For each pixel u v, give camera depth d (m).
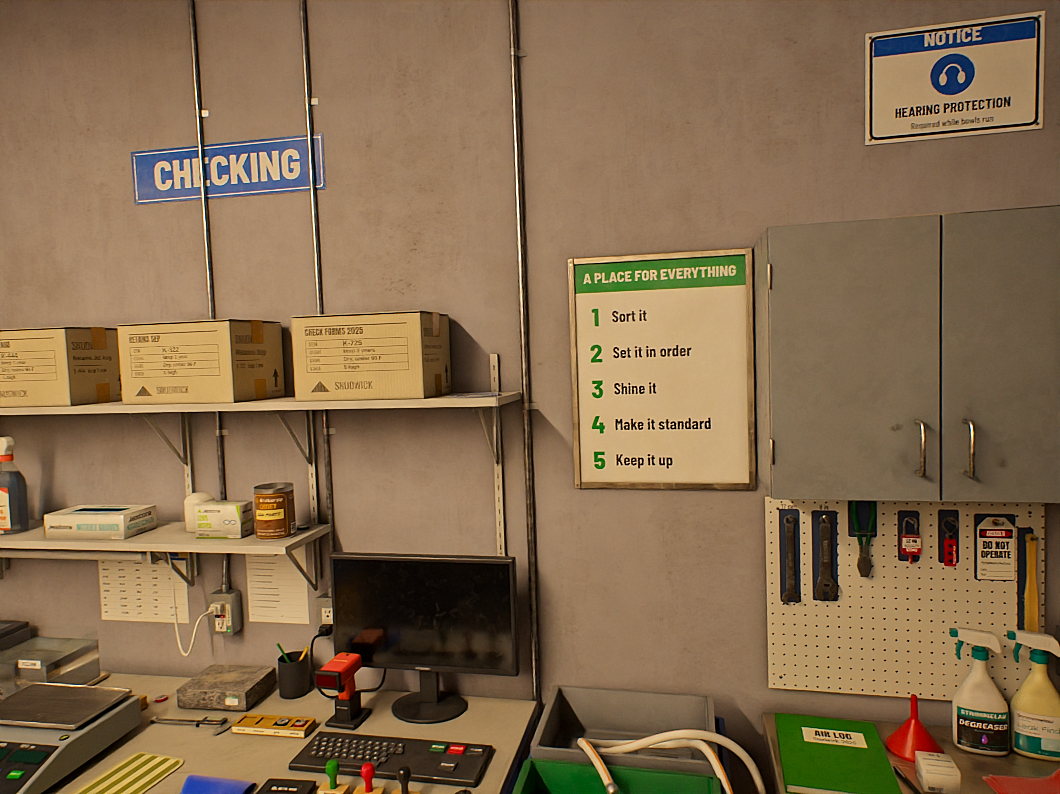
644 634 1.834
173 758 1.664
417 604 1.813
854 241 1.394
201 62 1.989
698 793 1.378
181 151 2.017
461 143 1.851
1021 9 1.573
